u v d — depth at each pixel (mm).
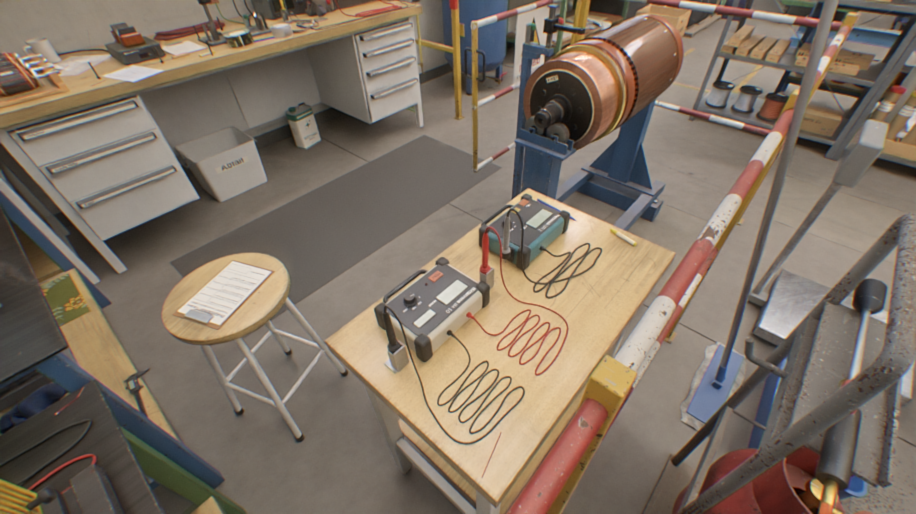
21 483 641
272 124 2974
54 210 2252
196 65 1852
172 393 1563
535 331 831
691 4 1887
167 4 2222
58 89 1588
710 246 649
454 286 846
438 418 703
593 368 773
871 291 708
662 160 2799
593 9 5138
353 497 1292
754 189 1176
